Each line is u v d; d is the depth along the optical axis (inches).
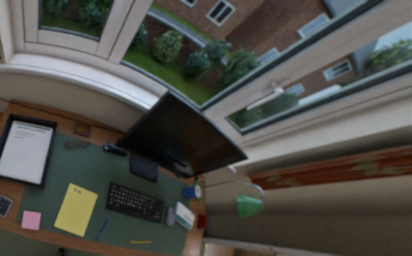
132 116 21.92
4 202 23.42
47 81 21.35
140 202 22.88
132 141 18.42
